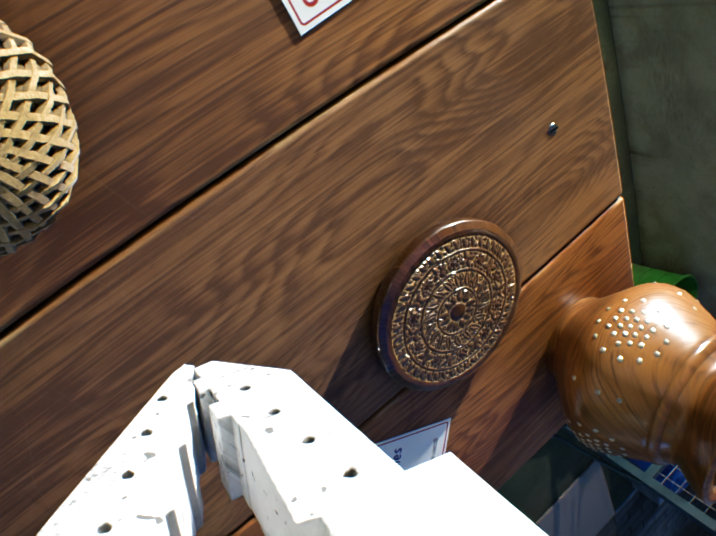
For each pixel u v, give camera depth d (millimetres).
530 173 272
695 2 1161
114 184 172
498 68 237
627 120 1556
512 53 238
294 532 63
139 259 185
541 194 282
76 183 166
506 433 348
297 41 187
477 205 260
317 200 214
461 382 303
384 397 275
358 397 265
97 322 185
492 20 226
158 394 92
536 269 303
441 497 53
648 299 282
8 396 177
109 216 175
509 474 370
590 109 279
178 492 70
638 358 268
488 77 236
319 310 234
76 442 197
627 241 343
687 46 1249
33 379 180
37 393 183
